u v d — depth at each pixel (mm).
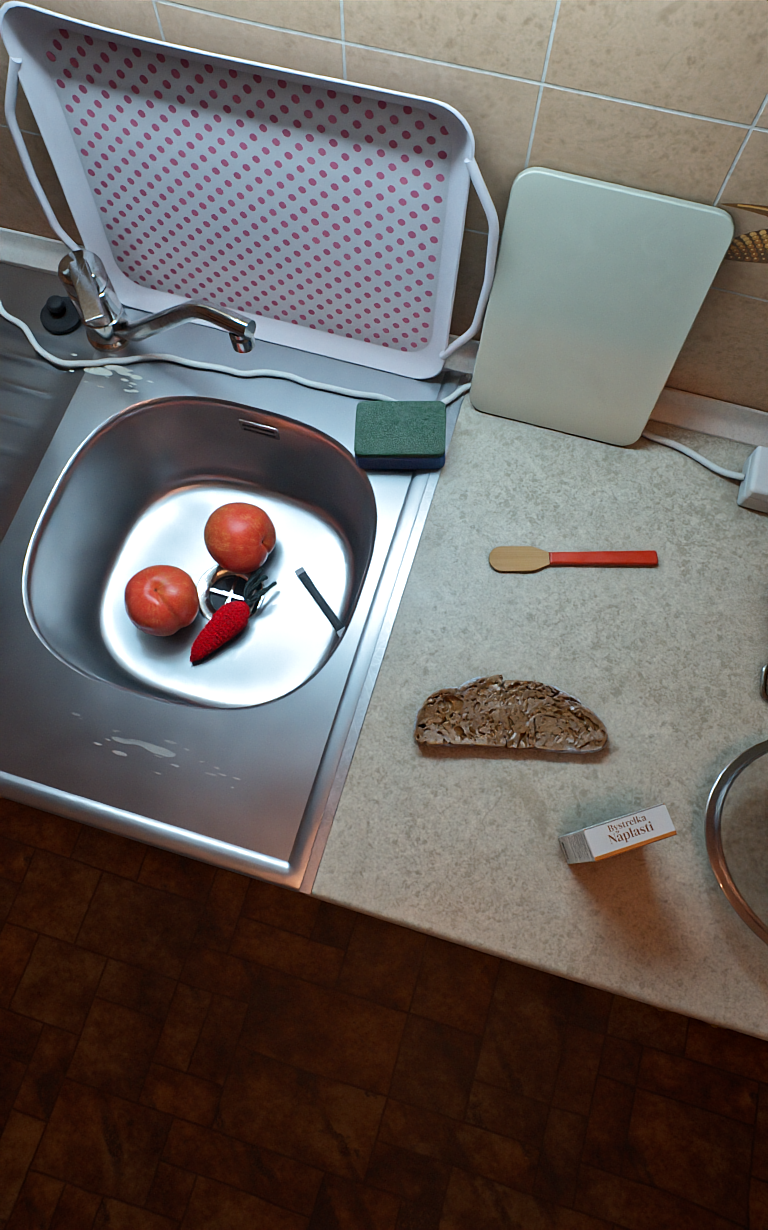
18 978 1468
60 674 780
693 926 700
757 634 785
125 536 981
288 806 738
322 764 748
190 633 951
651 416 860
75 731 762
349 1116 1395
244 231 789
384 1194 1357
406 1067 1420
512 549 810
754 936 697
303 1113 1397
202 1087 1410
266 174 721
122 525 977
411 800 736
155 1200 1356
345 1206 1352
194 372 890
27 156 758
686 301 695
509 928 700
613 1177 1364
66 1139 1385
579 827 727
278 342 899
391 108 630
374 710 763
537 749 745
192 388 883
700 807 733
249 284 853
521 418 856
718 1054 1423
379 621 791
